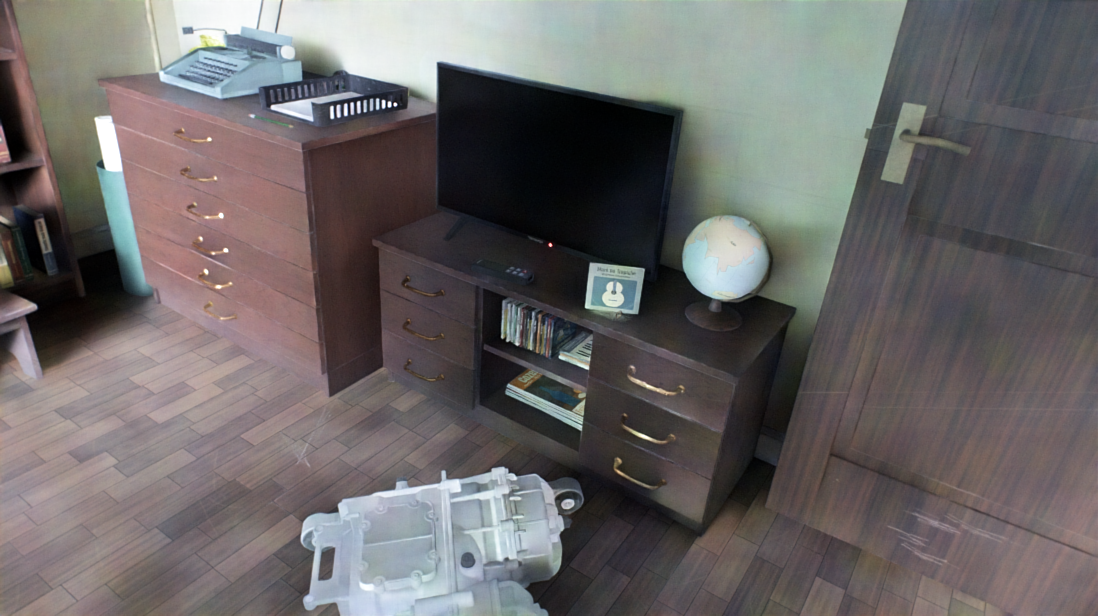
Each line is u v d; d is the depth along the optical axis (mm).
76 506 1735
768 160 1778
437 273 1963
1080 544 1514
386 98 2093
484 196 2030
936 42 1323
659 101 1883
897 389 1597
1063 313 1374
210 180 2069
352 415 2124
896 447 1646
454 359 2048
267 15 2611
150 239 2430
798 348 1908
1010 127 1316
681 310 1791
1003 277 1406
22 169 2504
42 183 2453
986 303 1438
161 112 2119
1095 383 1388
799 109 1695
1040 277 1372
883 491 1701
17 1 2463
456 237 2095
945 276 1460
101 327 2449
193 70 2291
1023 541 1569
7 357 2255
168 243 2370
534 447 2038
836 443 1728
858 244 1526
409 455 1985
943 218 1423
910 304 1516
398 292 2083
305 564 1632
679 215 1967
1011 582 1616
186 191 2195
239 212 2074
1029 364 1437
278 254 2038
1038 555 1563
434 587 1308
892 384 1598
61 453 1893
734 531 1820
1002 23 1263
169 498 1780
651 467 1777
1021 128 1307
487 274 1888
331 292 2059
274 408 2126
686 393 1640
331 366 2155
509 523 1434
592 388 1794
